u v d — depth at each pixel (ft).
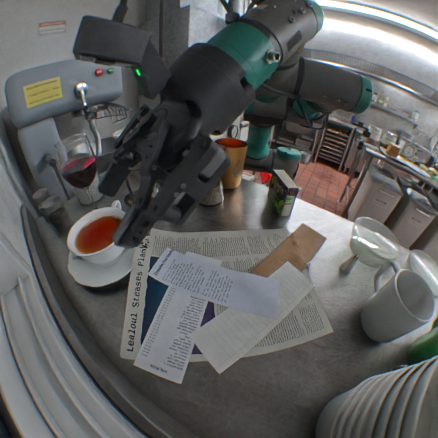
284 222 1.207
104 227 0.837
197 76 0.326
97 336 0.567
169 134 0.396
